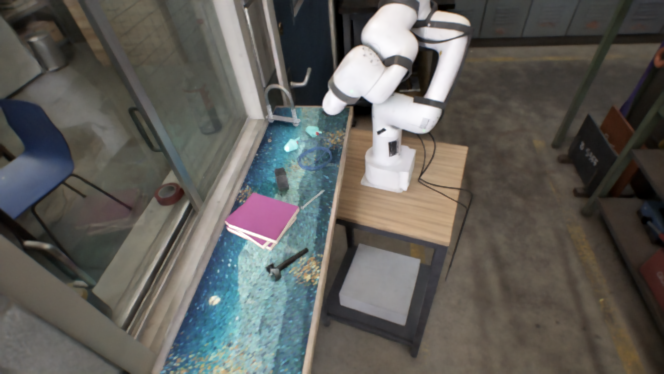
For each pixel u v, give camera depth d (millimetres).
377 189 1045
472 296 1700
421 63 2857
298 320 615
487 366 1481
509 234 1925
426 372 1486
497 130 2551
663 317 1401
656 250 1605
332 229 753
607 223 1751
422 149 1152
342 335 1627
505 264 1802
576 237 1874
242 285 674
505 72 3093
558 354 1488
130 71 564
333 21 2043
